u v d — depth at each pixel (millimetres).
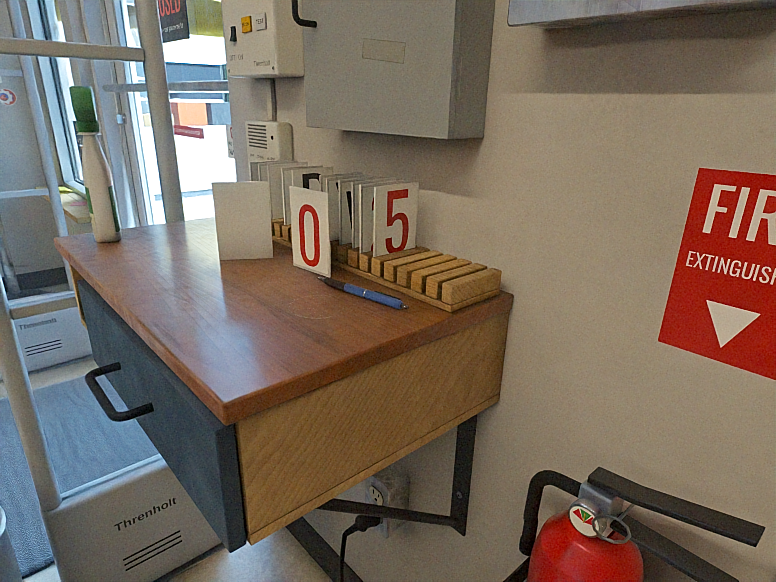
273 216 795
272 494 426
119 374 597
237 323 495
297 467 437
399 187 610
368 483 840
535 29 497
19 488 1395
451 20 494
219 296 561
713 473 465
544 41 493
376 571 989
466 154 595
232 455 389
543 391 589
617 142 463
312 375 412
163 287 584
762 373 417
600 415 540
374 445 499
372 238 635
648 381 492
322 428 443
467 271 565
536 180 533
